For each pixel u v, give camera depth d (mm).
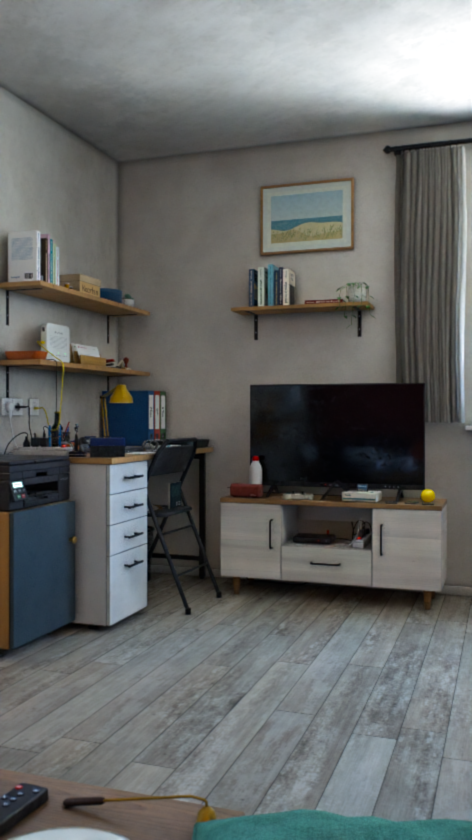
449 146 3983
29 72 3388
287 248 4255
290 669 2815
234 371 4371
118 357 4608
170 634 3260
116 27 2993
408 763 2057
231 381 4377
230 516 3942
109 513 3276
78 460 3316
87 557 3310
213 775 1988
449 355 3913
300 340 4245
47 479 3131
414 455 3832
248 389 4344
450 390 3914
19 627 2916
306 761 2069
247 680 2698
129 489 3443
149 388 4543
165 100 3689
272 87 3541
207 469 4427
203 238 4428
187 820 956
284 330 4274
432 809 1819
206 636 3232
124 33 3040
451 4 2823
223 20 2939
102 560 3286
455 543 3983
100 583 3290
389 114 3858
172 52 3199
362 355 4135
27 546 2963
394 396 3863
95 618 3299
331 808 1822
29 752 2122
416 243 3949
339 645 3107
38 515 3032
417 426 3827
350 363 4156
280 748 2149
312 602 3818
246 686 2638
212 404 4415
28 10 2868
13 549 2880
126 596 3418
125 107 3773
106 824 947
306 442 4011
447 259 3907
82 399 4220
